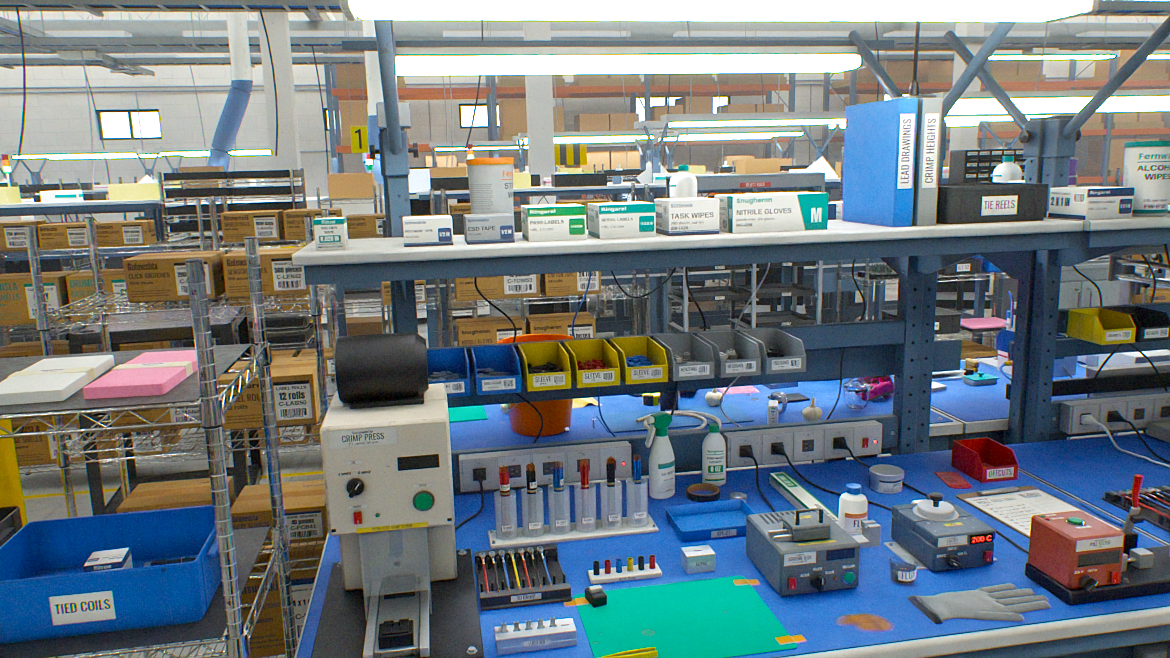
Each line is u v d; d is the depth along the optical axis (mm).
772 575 1719
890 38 10700
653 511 2129
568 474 2286
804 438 2393
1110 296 5824
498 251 1814
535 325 5173
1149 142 2104
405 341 1659
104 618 1416
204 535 1677
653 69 2675
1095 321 2388
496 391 2030
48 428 4778
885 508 2101
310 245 1953
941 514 1834
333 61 12375
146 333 3805
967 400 2875
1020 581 1734
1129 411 2572
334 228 1811
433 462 1583
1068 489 2199
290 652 1875
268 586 1636
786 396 2951
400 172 2090
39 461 4800
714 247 1901
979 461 2258
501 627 1555
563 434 2626
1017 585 1718
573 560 1877
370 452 1559
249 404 2642
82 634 1421
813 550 1682
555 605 1687
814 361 2508
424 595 1679
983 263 5732
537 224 1887
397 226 2123
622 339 2257
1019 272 2568
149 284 2593
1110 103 2961
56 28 10506
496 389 2028
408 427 1563
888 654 1517
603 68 2638
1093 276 5791
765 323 5417
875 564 1822
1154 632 1665
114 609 1417
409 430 1565
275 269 2651
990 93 2879
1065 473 2308
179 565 1424
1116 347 2686
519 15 1651
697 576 1790
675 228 1944
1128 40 11290
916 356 2447
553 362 2235
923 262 2357
